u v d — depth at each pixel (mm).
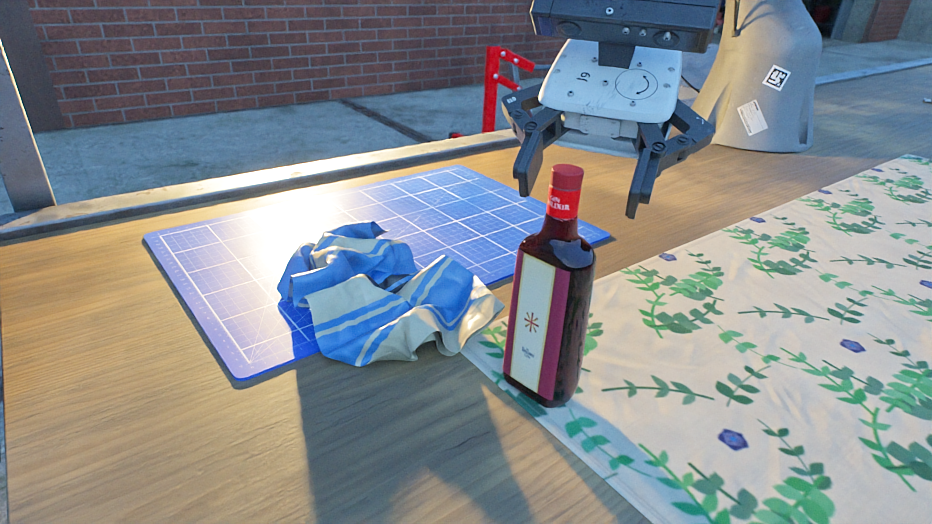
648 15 374
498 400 417
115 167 2234
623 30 384
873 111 1355
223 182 739
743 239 682
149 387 413
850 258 650
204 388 415
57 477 341
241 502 332
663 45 390
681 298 555
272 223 657
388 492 342
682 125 412
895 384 453
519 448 378
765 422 409
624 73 416
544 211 724
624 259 624
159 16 2688
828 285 591
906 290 589
